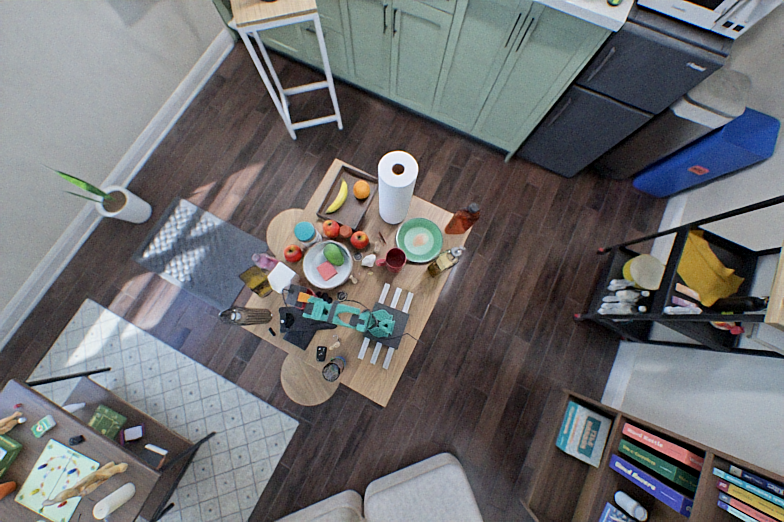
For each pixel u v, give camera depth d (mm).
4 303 1548
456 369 1584
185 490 1464
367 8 1352
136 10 1478
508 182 1817
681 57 1007
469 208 753
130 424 1392
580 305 1653
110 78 1511
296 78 1989
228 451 1500
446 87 1546
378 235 952
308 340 873
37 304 1672
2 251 1440
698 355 1217
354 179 990
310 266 920
